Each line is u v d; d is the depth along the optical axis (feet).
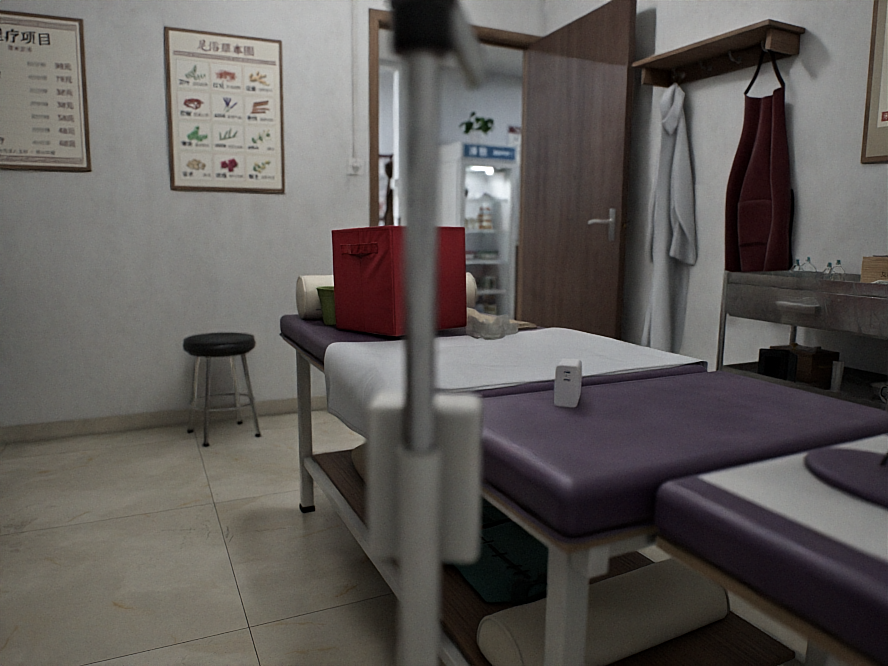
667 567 4.144
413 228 1.447
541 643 3.462
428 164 1.426
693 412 3.341
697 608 3.949
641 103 10.011
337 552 6.326
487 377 4.058
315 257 10.975
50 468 8.406
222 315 10.449
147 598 5.461
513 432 2.982
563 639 2.653
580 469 2.519
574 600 2.645
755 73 7.960
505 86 20.576
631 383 3.983
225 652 4.774
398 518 1.643
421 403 1.506
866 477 2.287
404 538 1.556
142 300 9.899
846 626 1.744
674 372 4.397
